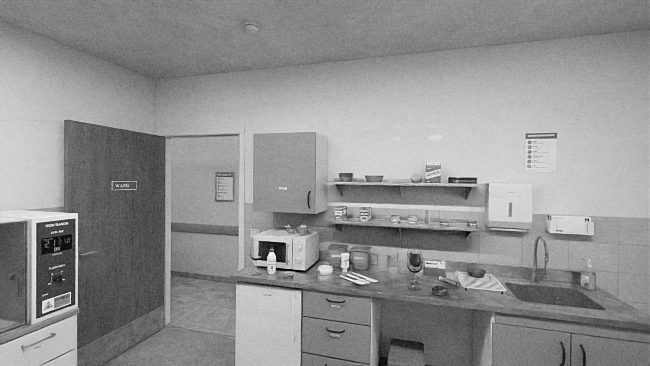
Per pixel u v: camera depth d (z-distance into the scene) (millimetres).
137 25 2075
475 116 2359
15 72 2107
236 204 4588
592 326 1651
